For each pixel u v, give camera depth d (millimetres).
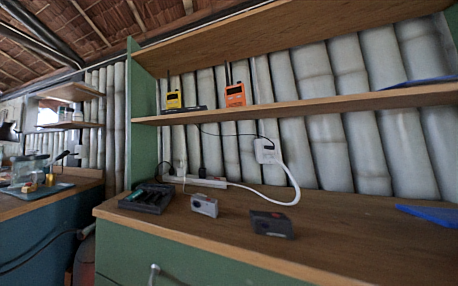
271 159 435
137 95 510
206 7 661
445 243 194
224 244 203
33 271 466
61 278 539
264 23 362
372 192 373
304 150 438
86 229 466
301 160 439
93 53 1050
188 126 607
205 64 553
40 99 1370
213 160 550
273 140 438
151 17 765
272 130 479
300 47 474
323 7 321
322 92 433
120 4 731
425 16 363
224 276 203
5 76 1445
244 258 190
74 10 781
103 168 815
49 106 1389
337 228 231
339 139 406
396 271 156
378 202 317
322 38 422
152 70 589
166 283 238
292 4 312
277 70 495
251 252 188
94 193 706
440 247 187
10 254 420
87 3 743
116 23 826
